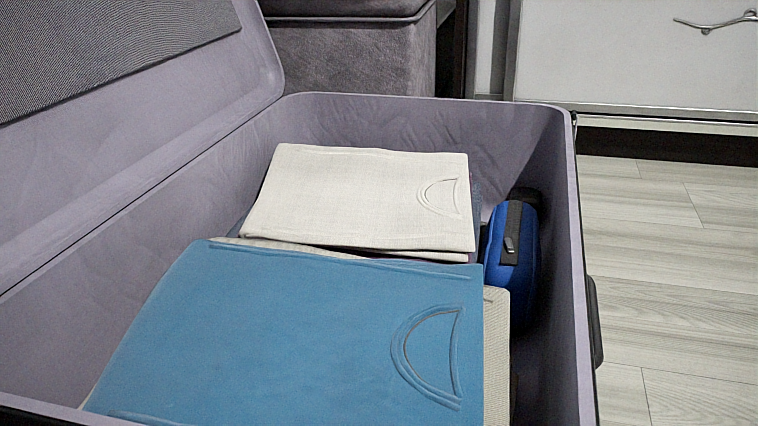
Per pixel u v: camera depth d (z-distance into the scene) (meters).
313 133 0.986
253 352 0.467
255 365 0.456
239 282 0.537
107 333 0.573
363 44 0.985
